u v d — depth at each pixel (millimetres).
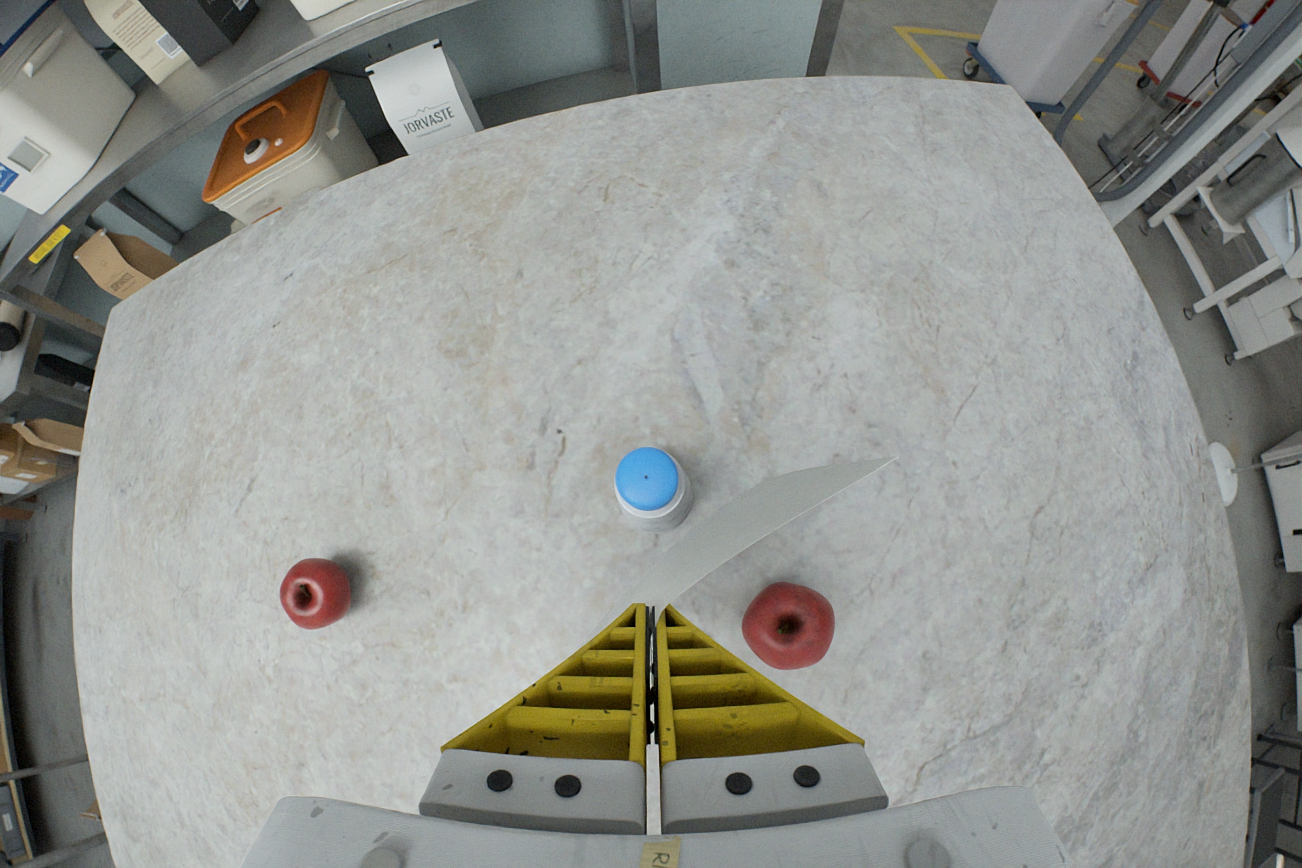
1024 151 448
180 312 486
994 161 444
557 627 351
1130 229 1270
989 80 1512
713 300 414
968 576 335
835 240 423
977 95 479
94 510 418
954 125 463
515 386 406
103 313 1060
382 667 350
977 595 330
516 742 80
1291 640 777
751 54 935
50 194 397
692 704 91
